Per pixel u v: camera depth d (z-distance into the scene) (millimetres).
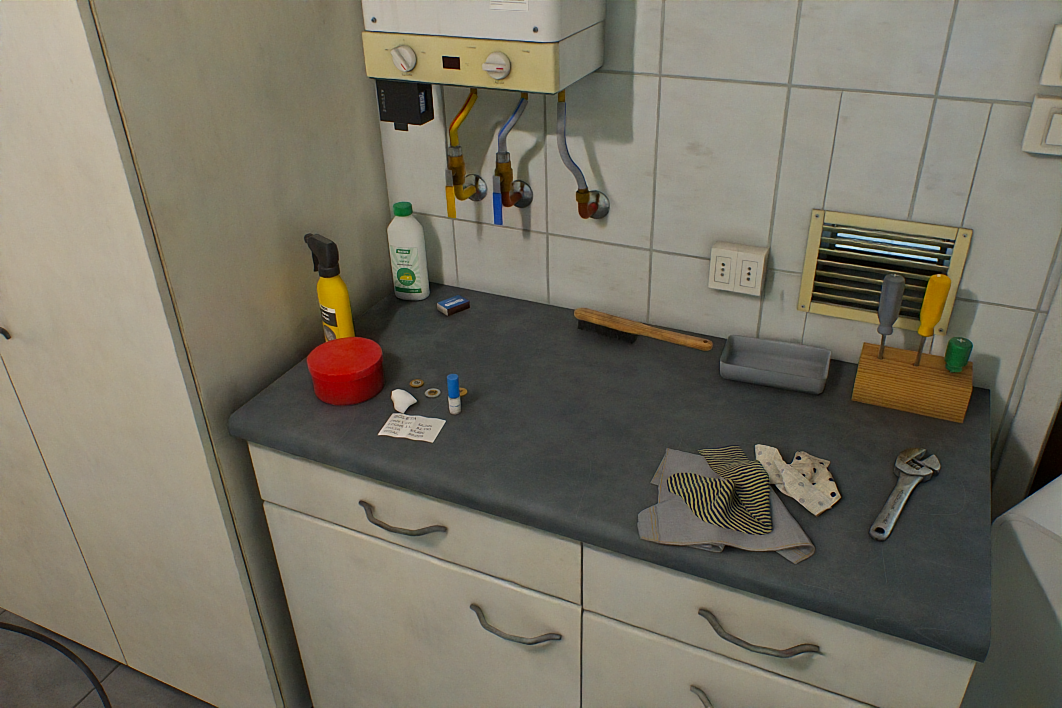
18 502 1730
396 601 1429
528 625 1308
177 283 1230
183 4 1144
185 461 1388
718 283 1430
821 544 1064
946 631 950
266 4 1282
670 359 1457
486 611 1336
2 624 612
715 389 1373
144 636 1783
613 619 1228
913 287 1326
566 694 1352
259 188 1346
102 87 1059
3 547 1873
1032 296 1259
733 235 1414
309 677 1688
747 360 1440
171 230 1201
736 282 1415
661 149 1395
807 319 1430
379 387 1383
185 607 1639
